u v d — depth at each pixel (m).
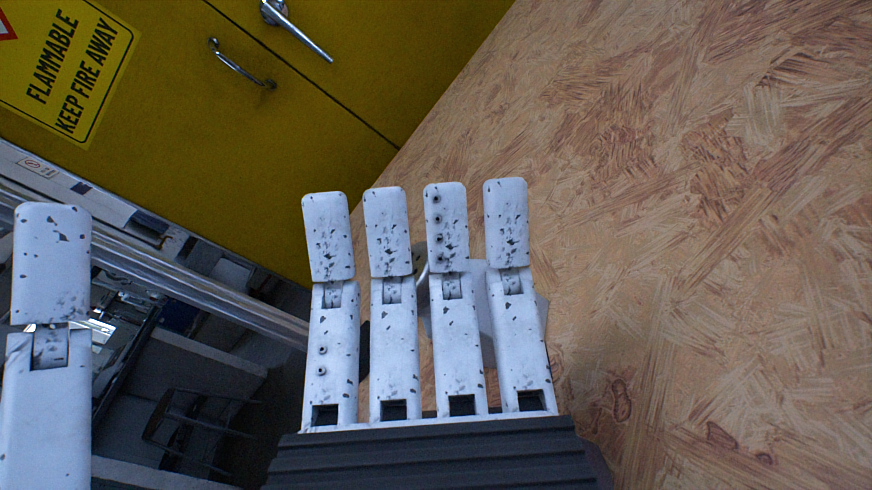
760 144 0.209
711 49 0.265
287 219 0.939
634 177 0.263
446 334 0.128
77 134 0.774
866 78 0.185
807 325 0.158
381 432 0.101
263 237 0.953
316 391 0.122
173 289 0.339
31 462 0.083
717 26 0.271
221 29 0.722
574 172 0.311
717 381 0.173
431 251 0.135
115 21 0.691
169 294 0.339
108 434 2.670
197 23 0.712
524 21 0.542
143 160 0.819
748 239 0.191
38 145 0.773
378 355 0.126
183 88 0.762
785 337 0.162
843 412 0.140
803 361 0.154
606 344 0.221
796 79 0.211
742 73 0.238
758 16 0.249
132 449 2.699
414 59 0.801
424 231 0.465
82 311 0.100
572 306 0.251
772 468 0.146
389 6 0.746
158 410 2.450
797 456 0.143
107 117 0.767
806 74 0.208
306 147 0.858
